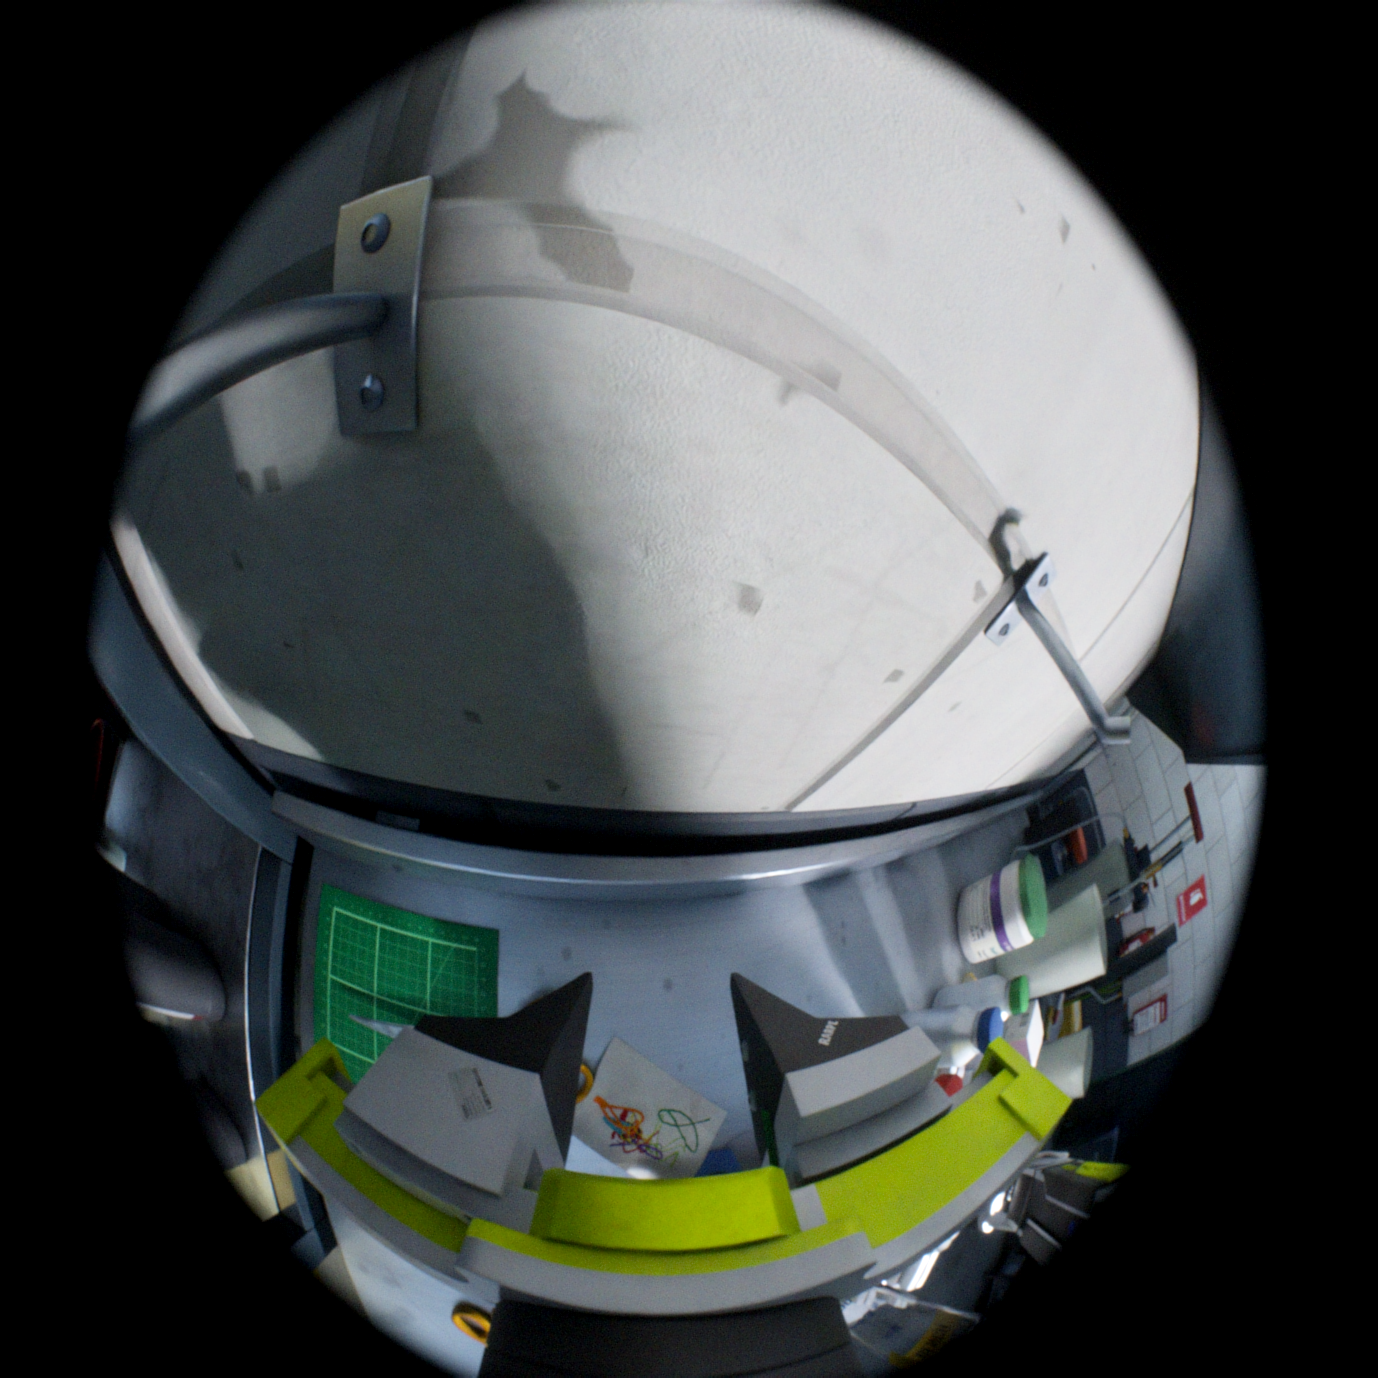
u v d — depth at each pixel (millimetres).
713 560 80
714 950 265
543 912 237
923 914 346
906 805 295
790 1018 73
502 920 222
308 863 187
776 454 61
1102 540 61
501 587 78
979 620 104
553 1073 56
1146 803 576
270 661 72
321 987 121
